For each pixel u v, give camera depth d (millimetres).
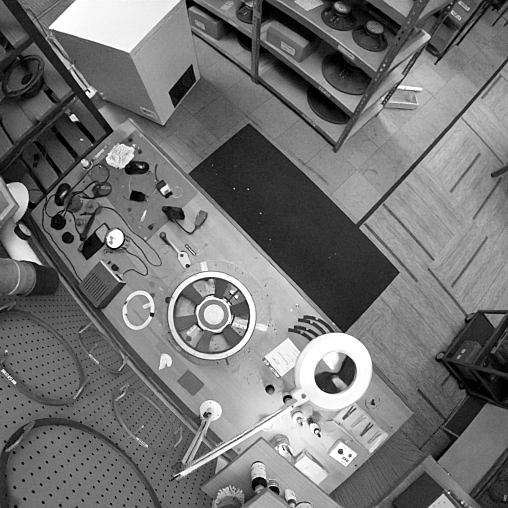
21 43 692
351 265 2163
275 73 2214
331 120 2154
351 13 1397
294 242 2175
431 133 2316
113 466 597
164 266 1242
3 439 409
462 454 1601
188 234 1260
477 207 2245
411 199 2237
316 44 1729
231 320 1132
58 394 641
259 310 1182
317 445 1163
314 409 1183
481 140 2328
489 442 1495
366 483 1150
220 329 1116
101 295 1136
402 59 1375
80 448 560
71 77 945
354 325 2116
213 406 1171
